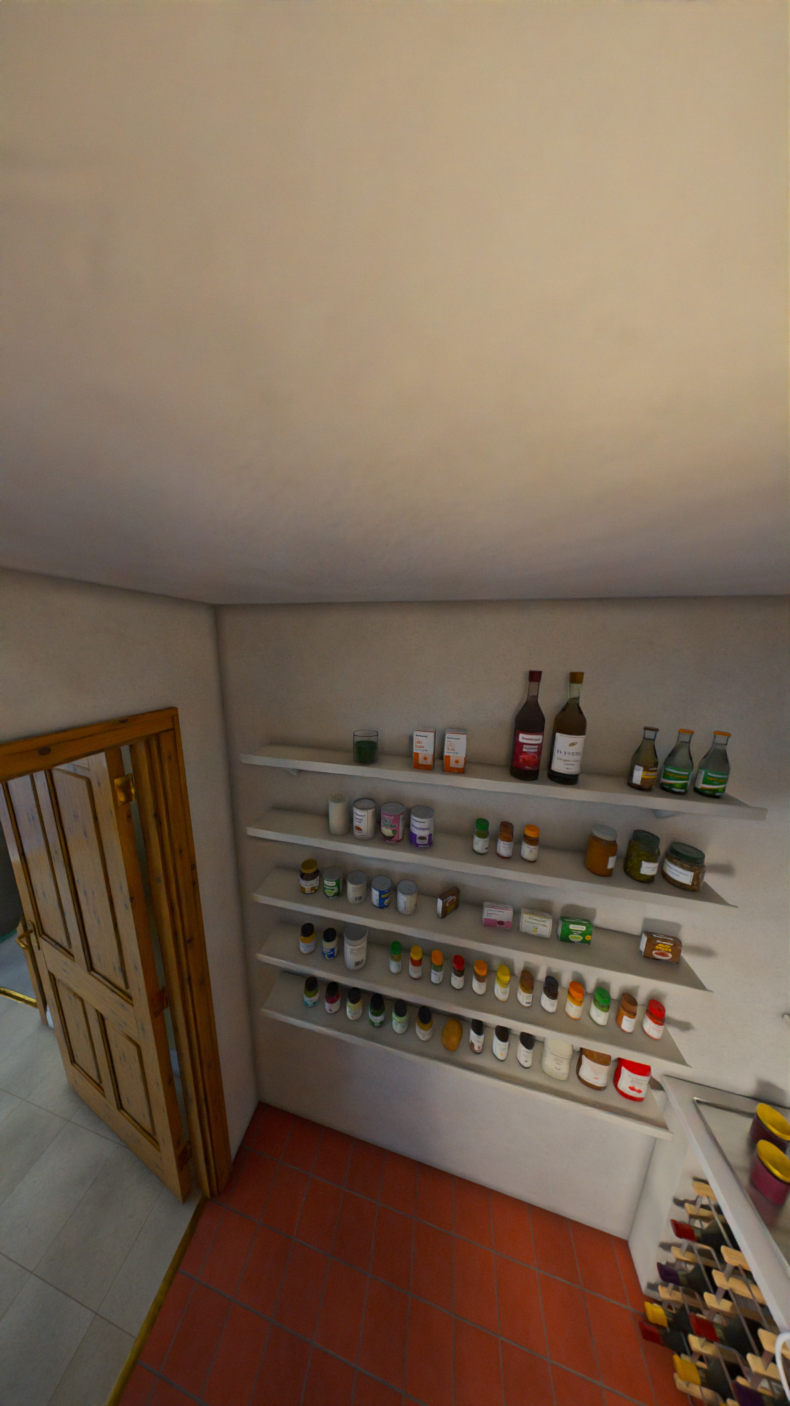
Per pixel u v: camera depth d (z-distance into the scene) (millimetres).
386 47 69
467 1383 965
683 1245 996
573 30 66
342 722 1054
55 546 435
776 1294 681
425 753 898
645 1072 941
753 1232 754
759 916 878
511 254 104
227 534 377
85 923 1149
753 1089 977
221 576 614
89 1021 1306
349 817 1119
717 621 771
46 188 91
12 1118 1485
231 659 1104
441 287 114
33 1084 1600
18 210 95
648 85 73
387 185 89
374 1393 950
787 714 775
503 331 130
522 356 141
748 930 891
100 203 94
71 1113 1504
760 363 142
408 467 230
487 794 988
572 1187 1213
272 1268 1138
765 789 816
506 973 997
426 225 97
